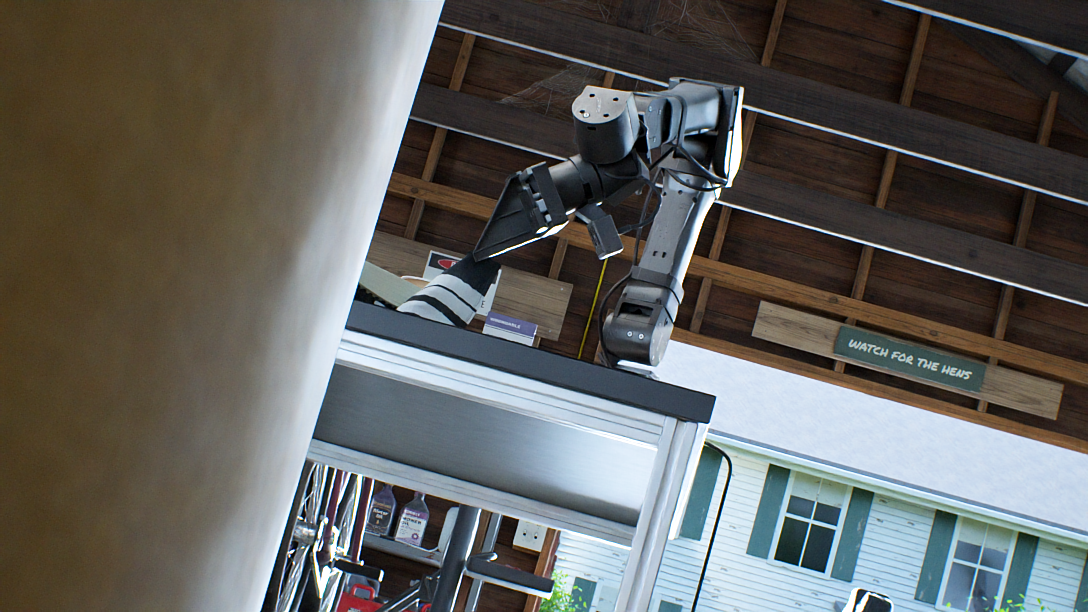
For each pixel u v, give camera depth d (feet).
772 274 28.673
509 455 9.153
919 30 29.078
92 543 1.108
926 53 29.320
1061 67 28.814
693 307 28.562
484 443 8.979
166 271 1.127
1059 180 21.378
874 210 25.398
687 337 28.183
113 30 1.048
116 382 1.101
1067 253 28.821
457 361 6.909
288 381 1.338
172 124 1.107
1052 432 28.046
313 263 1.328
